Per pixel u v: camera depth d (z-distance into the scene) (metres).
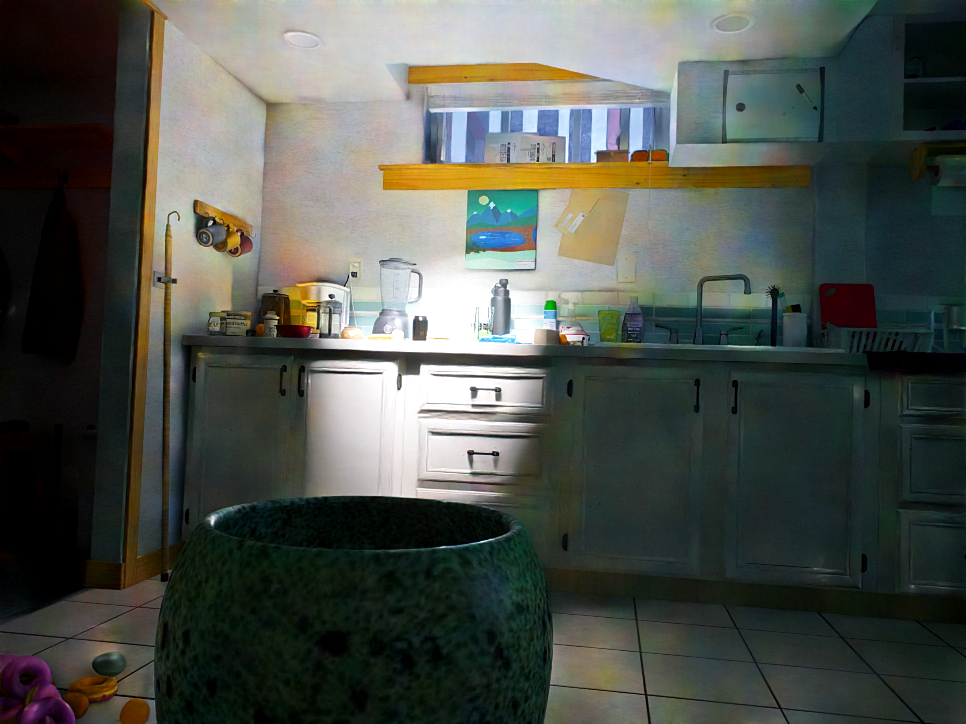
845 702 1.917
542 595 0.867
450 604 0.750
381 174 3.589
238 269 3.468
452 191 3.530
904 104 3.158
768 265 3.292
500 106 3.518
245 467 2.993
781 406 2.682
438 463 2.870
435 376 2.886
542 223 3.457
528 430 2.813
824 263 3.208
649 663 2.138
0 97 3.933
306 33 2.924
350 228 3.602
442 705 0.727
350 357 2.955
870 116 2.938
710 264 3.331
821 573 2.633
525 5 2.656
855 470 2.627
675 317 3.337
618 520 2.755
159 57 2.796
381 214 3.581
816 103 2.964
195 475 3.016
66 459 3.789
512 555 0.835
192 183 3.070
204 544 0.809
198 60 3.089
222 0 2.702
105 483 2.710
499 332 3.289
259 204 3.655
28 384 3.840
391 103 3.595
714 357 2.695
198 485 3.012
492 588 0.787
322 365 2.951
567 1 2.619
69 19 3.235
